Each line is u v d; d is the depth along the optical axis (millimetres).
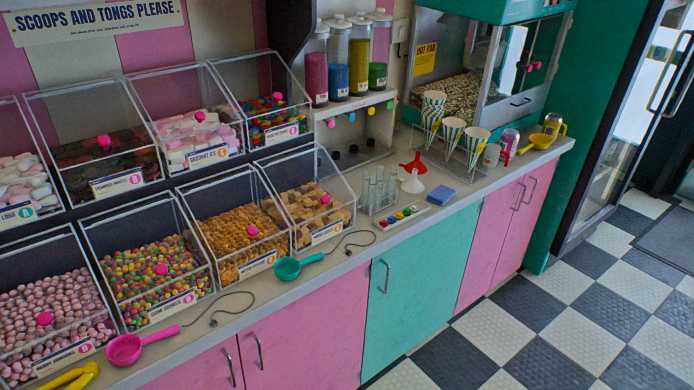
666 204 3128
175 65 1246
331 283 1308
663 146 3123
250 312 1079
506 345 2102
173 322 1047
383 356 1800
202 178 1189
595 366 2024
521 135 1929
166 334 995
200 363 1104
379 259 1418
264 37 1397
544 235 2323
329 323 1408
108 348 948
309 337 1371
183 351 990
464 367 1997
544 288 2417
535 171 1898
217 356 1133
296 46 1292
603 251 2688
